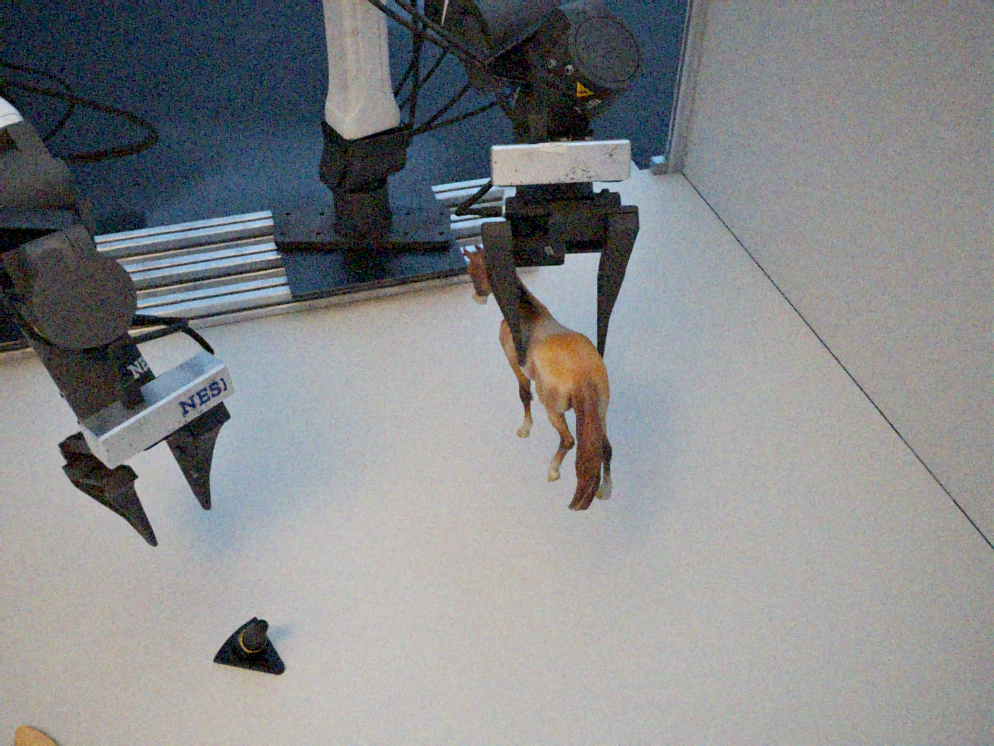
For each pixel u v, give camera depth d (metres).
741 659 0.777
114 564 0.837
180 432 0.698
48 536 0.857
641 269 1.154
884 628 0.799
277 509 0.883
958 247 0.833
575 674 0.765
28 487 0.898
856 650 0.784
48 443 0.939
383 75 0.978
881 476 0.920
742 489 0.907
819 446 0.948
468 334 1.064
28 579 0.824
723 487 0.908
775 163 1.086
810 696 0.754
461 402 0.986
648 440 0.951
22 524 0.867
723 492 0.904
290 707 0.742
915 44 0.837
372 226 1.104
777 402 0.992
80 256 0.573
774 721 0.739
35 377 1.006
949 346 0.867
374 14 0.929
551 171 0.633
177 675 0.761
